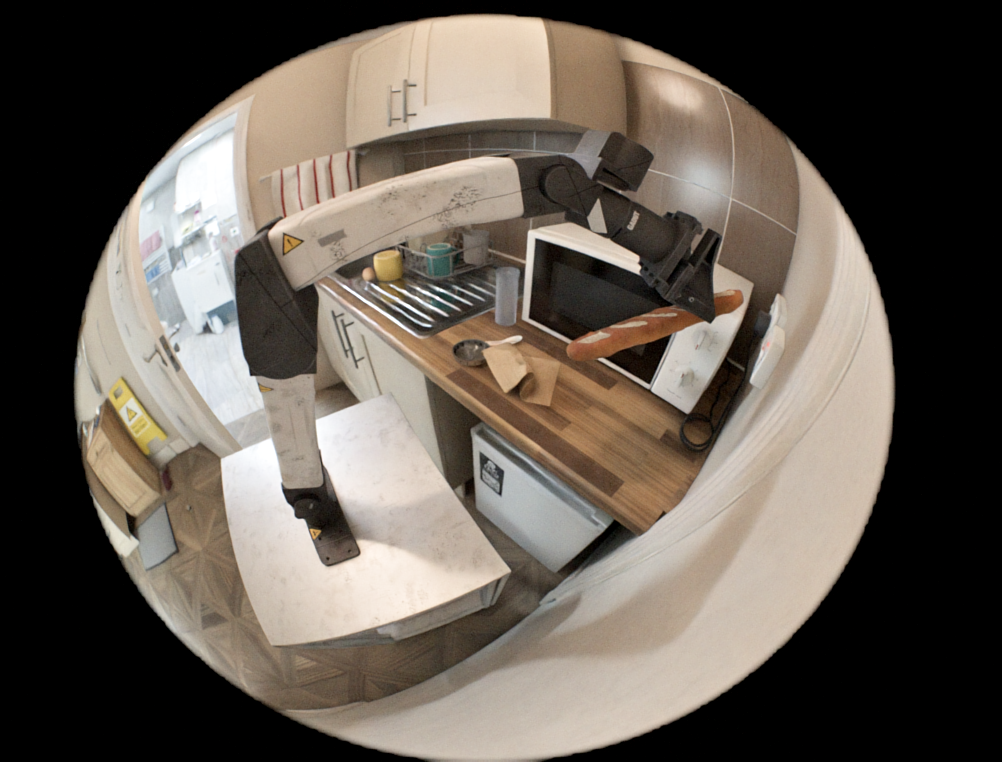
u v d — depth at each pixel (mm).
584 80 349
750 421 328
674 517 330
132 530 802
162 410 1198
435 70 432
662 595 183
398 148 1143
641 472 487
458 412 967
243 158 727
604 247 549
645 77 319
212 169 1366
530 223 981
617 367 645
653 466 494
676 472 481
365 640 582
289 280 190
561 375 660
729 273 540
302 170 940
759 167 322
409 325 791
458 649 867
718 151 387
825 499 65
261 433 1614
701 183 497
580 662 170
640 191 643
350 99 692
